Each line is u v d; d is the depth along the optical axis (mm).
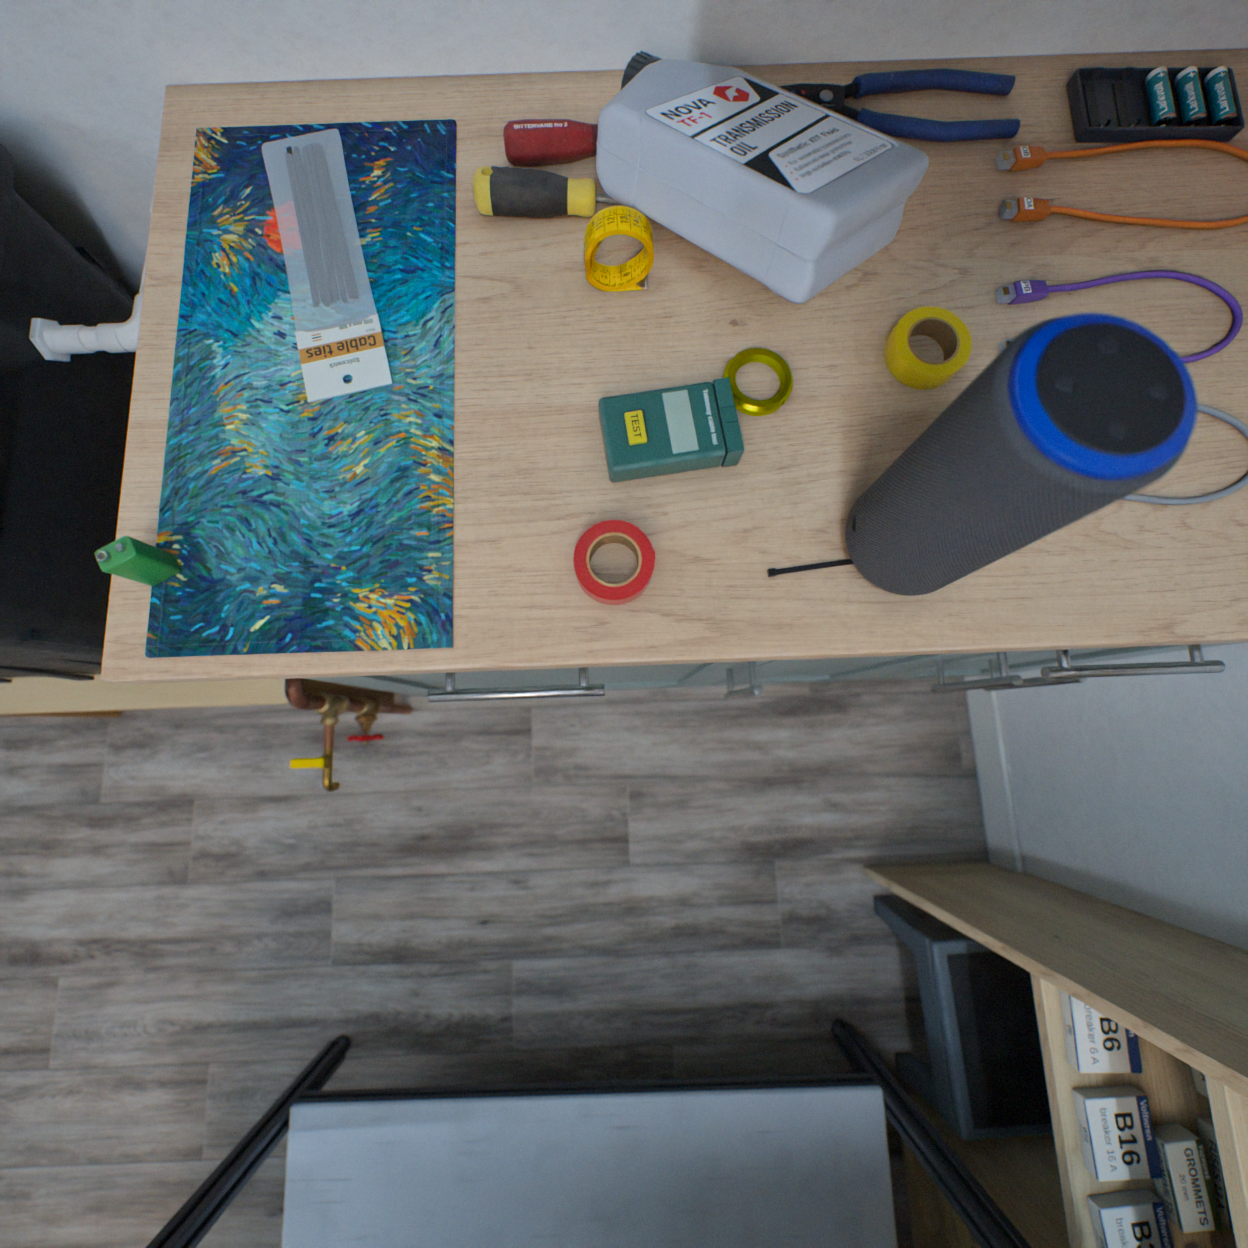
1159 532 456
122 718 1276
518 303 491
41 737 1270
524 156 496
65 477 585
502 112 524
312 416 474
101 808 1245
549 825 1236
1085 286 487
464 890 1215
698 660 448
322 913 1208
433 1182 925
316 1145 935
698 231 418
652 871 1220
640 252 477
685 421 444
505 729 1270
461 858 1225
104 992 1184
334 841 1232
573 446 470
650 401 448
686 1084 978
